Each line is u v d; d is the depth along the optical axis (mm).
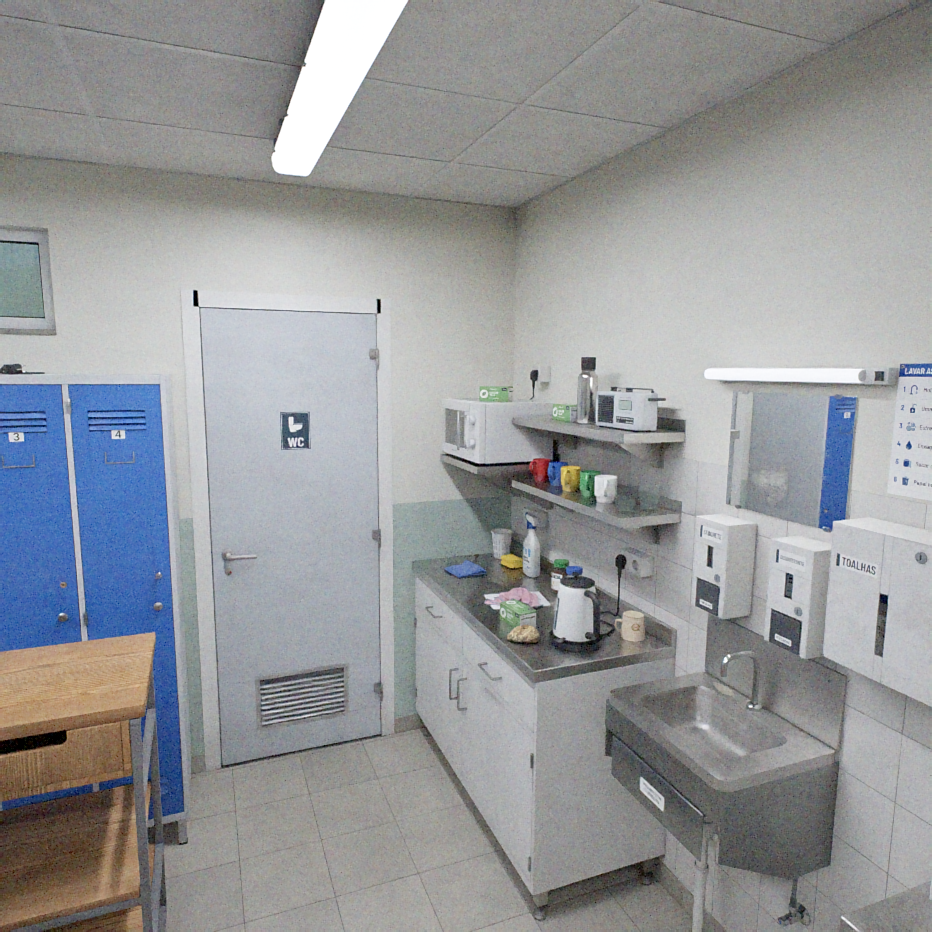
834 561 1530
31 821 2003
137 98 1941
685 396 2160
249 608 3017
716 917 2144
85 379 2220
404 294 3080
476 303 3215
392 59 1682
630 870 2458
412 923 2217
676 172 2152
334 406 3032
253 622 3032
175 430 2802
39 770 1614
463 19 1488
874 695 1593
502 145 2320
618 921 2232
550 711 2109
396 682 3334
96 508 2285
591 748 2189
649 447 2266
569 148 2348
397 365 3114
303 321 2932
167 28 1539
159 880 2062
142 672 1859
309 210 2878
